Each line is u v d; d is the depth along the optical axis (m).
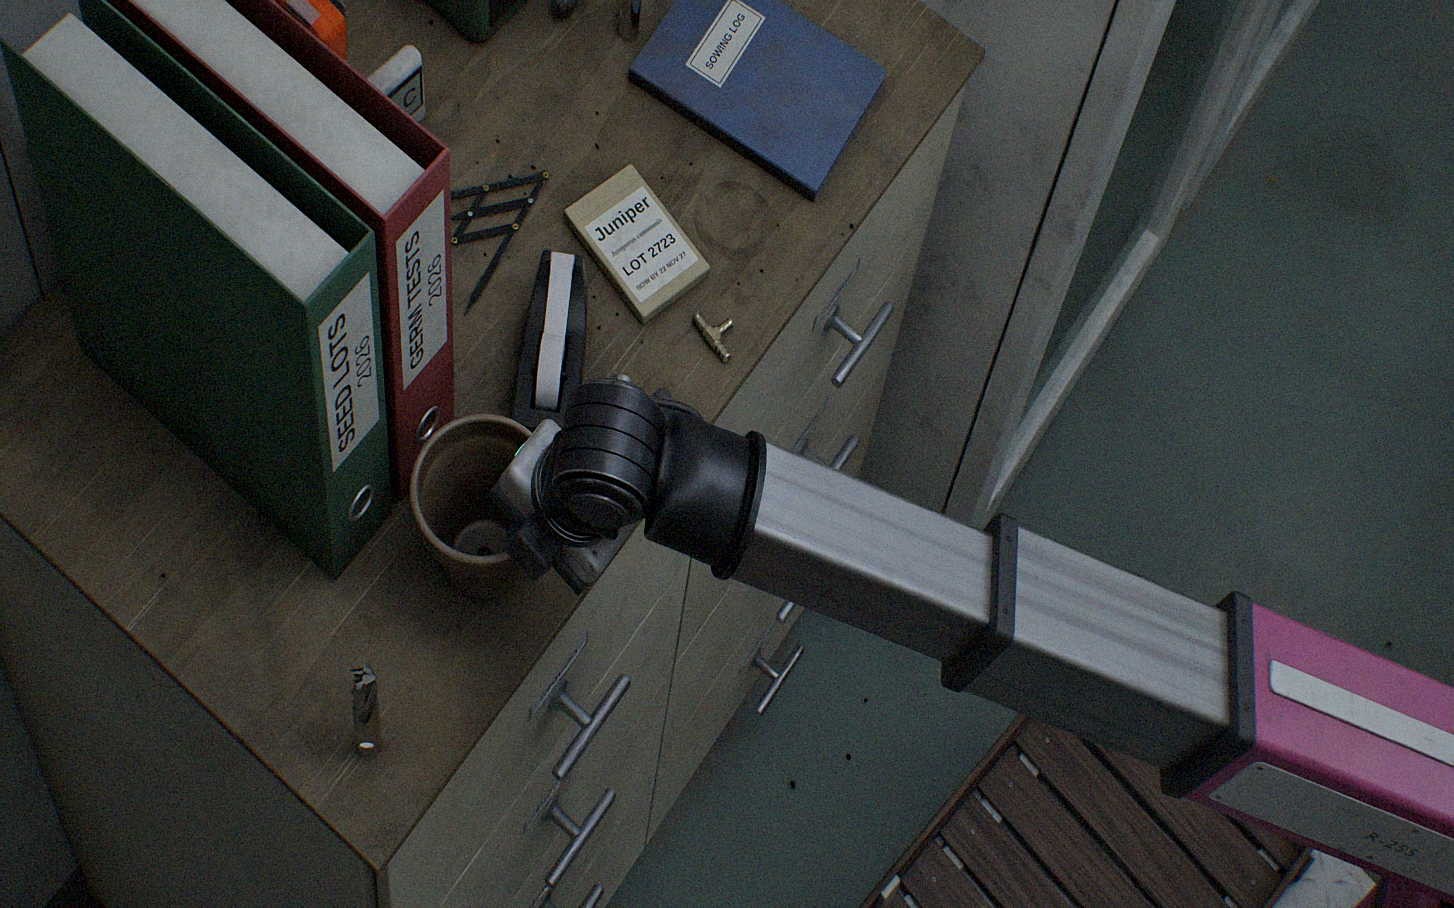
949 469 2.432
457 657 1.539
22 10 1.459
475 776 1.582
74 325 1.632
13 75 1.373
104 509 1.559
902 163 1.824
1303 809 1.477
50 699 1.840
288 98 1.374
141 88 1.362
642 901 2.433
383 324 1.421
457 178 1.749
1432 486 2.868
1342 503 2.835
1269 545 2.787
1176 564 2.753
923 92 1.864
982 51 1.897
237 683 1.507
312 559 1.558
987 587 1.393
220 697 1.500
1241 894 2.248
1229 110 2.779
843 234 1.776
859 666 2.618
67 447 1.580
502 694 1.529
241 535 1.563
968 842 2.233
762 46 1.846
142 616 1.522
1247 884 2.254
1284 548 2.788
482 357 1.667
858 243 1.849
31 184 1.566
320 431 1.397
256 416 1.456
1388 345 2.975
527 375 1.610
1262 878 2.260
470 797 1.599
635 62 1.818
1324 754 1.437
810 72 1.839
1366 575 2.785
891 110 1.849
